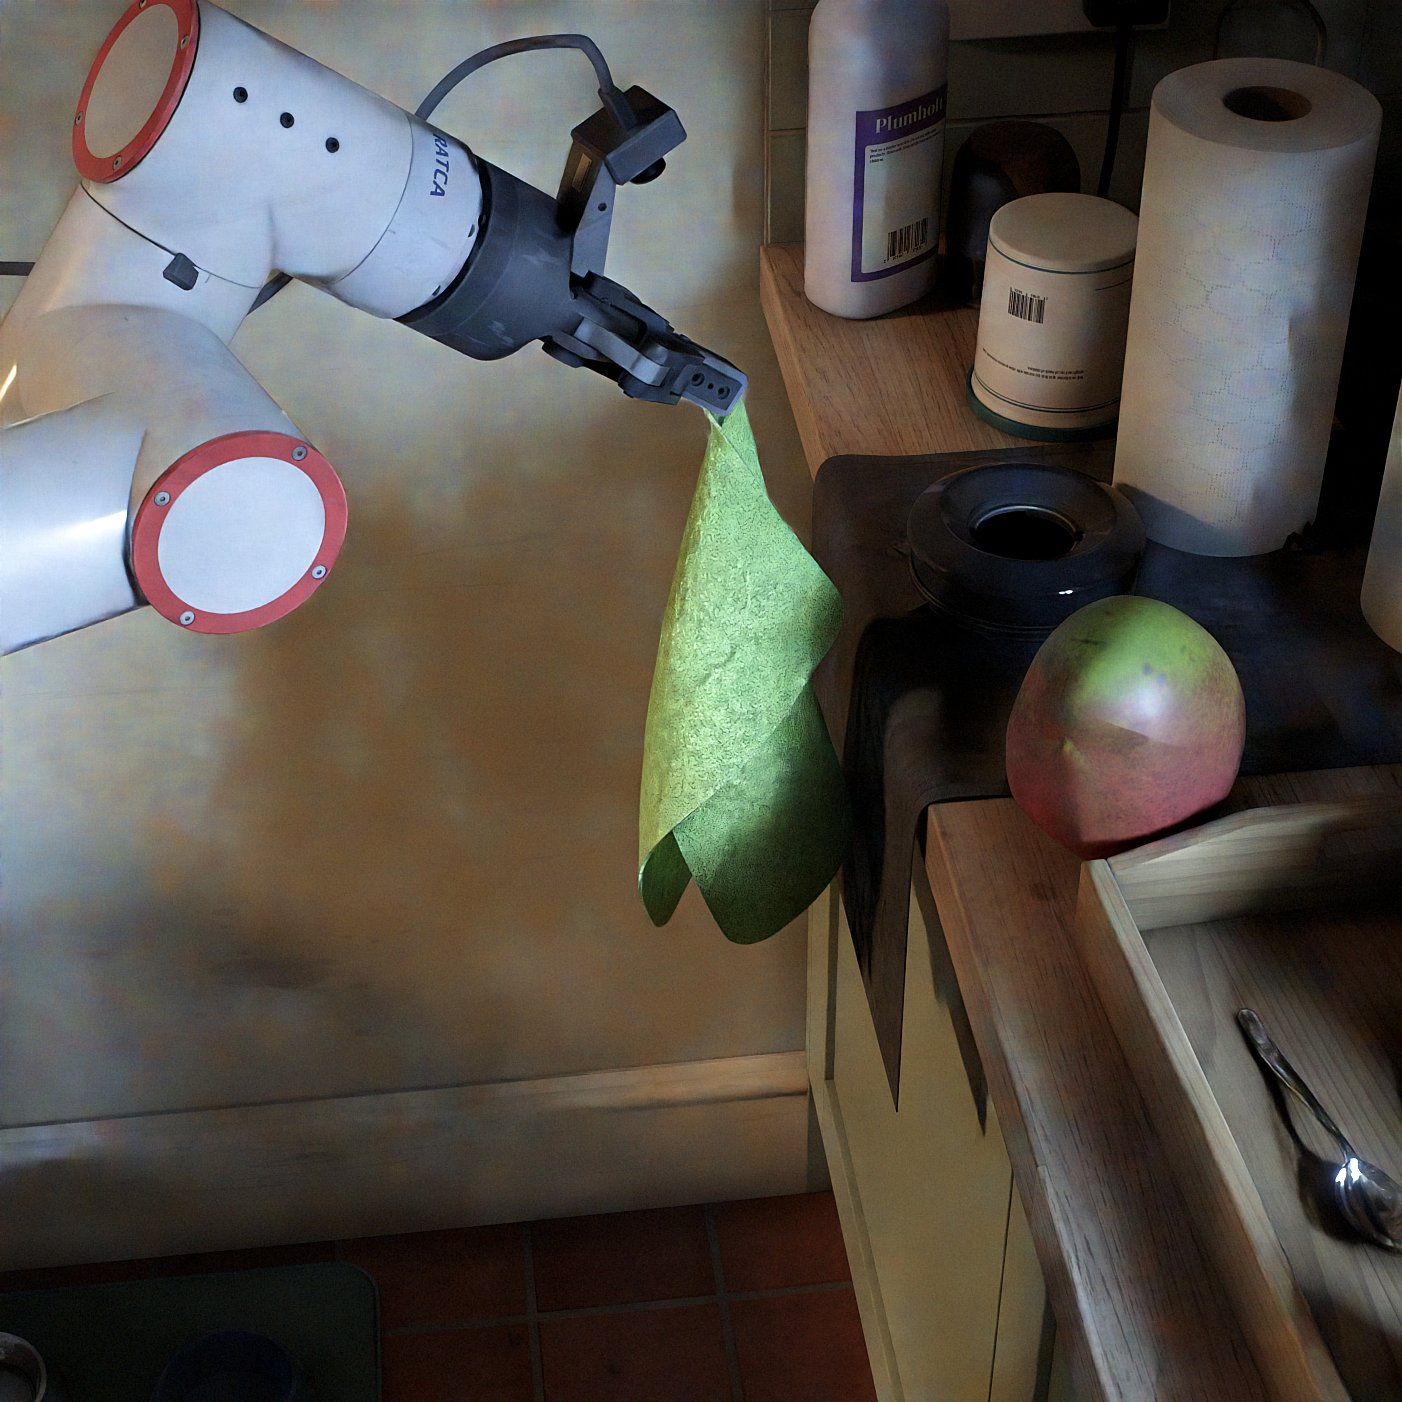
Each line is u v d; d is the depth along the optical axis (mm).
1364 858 1030
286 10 1417
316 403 1582
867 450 1349
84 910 1826
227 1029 1919
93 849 1790
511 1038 1963
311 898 1845
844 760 1310
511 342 983
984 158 1429
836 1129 1860
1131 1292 885
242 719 1733
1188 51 1492
